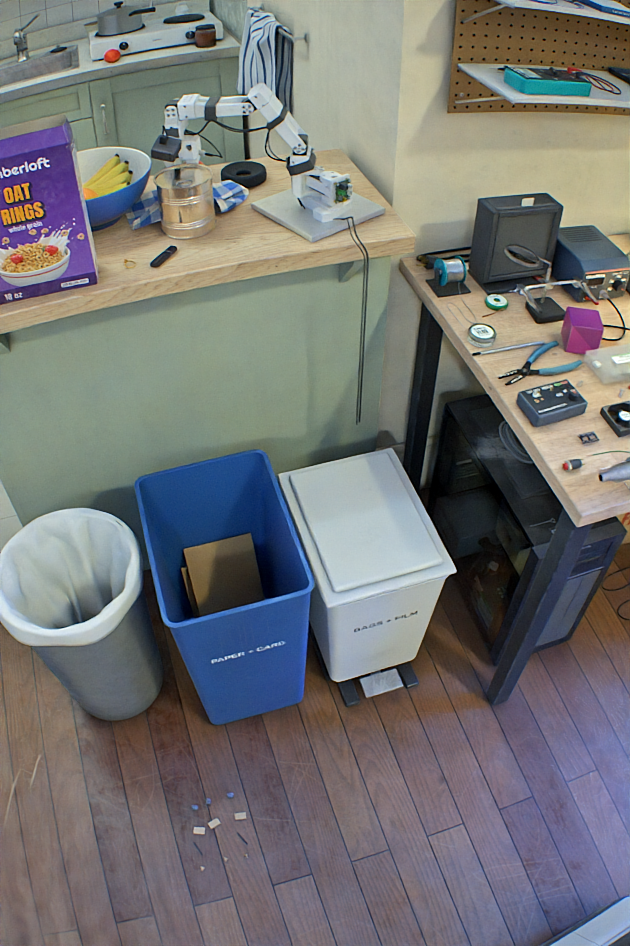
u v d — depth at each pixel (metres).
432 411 1.868
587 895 1.358
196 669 1.366
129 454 1.566
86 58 2.125
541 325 1.299
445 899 1.369
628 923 1.094
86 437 1.489
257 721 1.627
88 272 1.125
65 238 1.066
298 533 1.454
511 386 1.187
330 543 1.407
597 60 1.182
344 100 1.447
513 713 1.640
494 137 1.304
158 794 1.510
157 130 2.295
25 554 1.404
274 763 1.564
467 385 1.834
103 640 1.320
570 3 0.984
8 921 1.295
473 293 1.358
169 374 1.440
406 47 1.110
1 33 2.208
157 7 2.367
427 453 1.962
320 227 1.239
